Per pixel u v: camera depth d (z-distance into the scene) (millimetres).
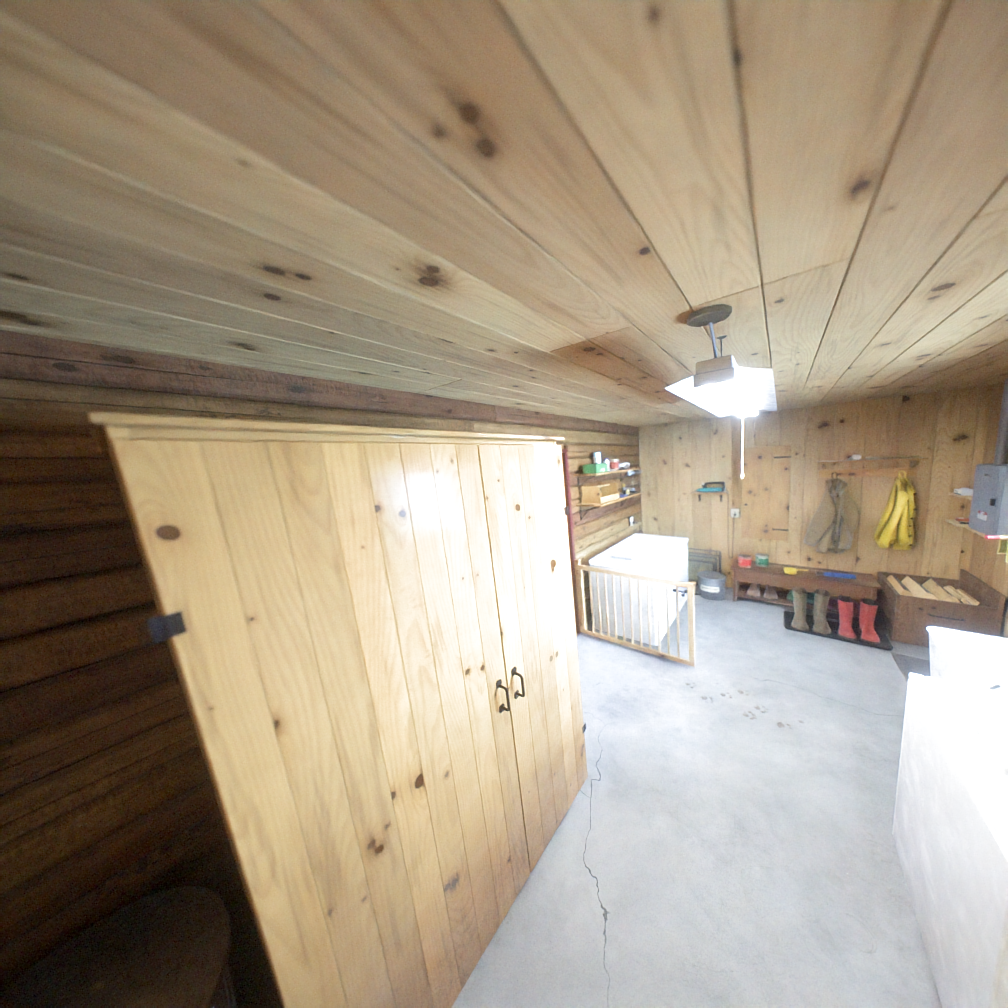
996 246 611
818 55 296
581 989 908
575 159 384
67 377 769
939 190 465
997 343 1255
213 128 326
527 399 1799
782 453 2941
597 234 514
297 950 590
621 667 2293
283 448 556
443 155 369
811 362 1371
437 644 818
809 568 3015
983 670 1351
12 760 723
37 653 743
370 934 698
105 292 589
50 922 771
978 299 841
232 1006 771
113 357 819
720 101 330
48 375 749
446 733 848
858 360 1385
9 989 693
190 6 242
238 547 512
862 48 293
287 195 409
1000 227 556
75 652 784
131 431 440
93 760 813
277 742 559
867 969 913
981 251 624
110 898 834
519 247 533
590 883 1134
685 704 1919
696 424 3434
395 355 996
